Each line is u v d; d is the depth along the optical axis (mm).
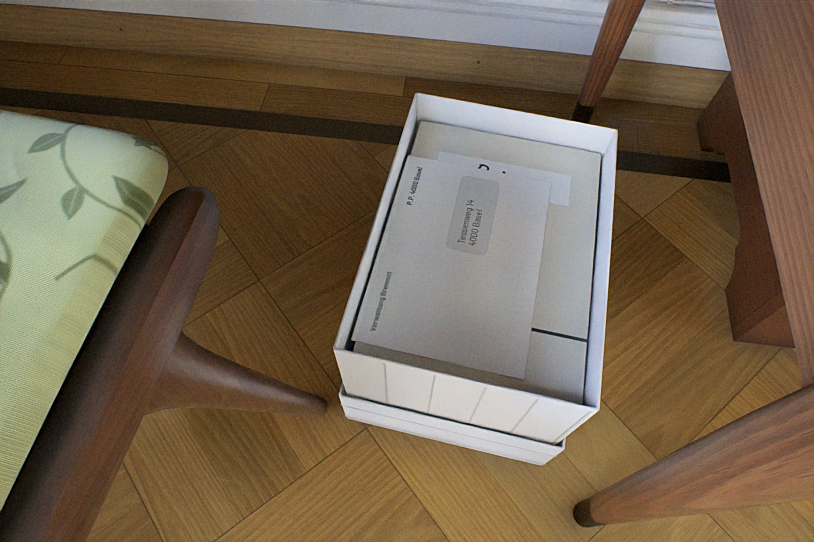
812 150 291
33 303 207
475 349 504
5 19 940
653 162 858
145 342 255
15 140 246
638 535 600
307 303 733
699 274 761
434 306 525
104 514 604
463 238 562
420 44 883
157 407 284
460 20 821
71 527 228
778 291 629
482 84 937
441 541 596
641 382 685
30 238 217
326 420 659
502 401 480
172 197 281
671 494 371
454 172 604
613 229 796
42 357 202
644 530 603
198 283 294
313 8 836
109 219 232
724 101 810
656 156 864
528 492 621
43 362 202
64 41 969
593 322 514
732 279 733
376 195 821
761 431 275
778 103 327
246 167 844
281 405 479
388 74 946
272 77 940
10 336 199
